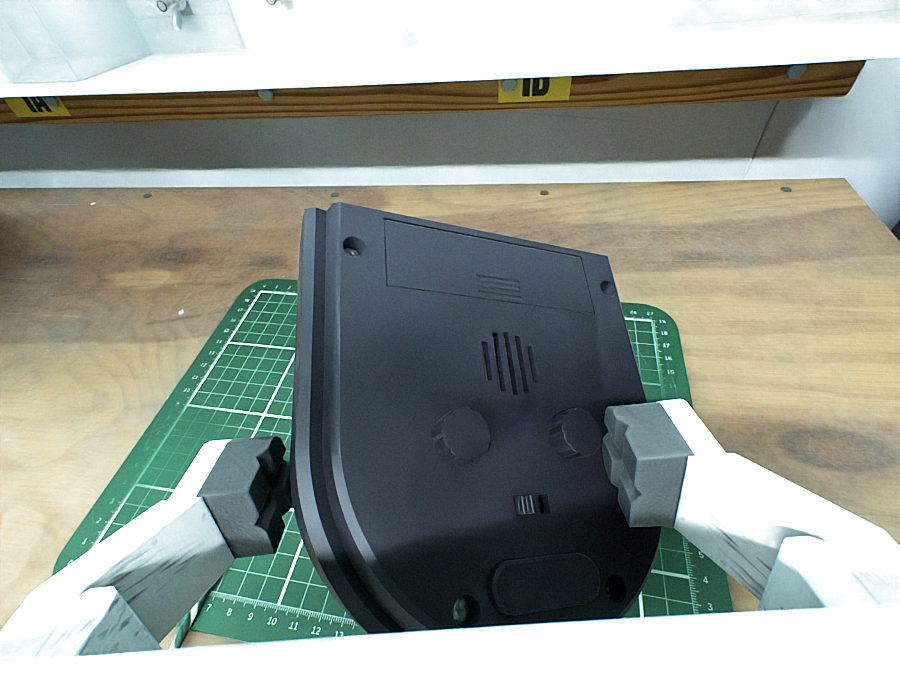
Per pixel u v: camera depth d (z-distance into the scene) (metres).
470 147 0.402
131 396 0.290
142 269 0.377
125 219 0.431
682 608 0.189
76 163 0.462
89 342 0.325
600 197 0.392
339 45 0.320
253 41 0.326
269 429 0.261
